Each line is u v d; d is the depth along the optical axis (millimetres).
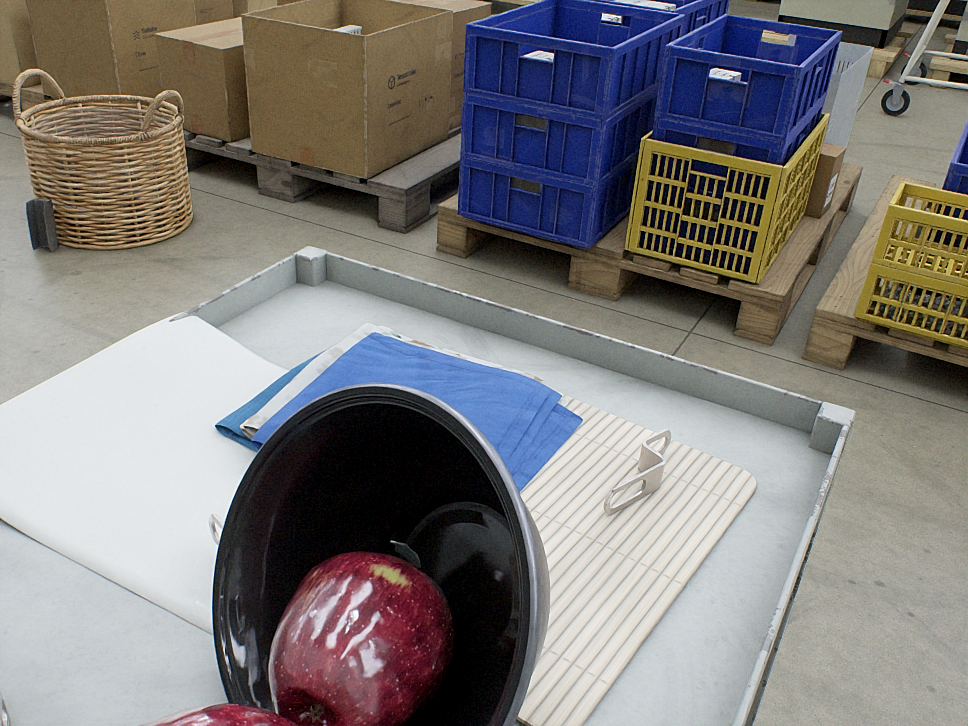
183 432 573
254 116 2856
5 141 3303
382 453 417
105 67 3123
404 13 3030
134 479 532
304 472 411
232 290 693
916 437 1997
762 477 569
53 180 2482
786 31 2465
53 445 540
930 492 1831
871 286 2088
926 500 1809
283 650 352
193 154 3142
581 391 642
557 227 2417
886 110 4286
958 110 4444
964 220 1935
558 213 2397
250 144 2985
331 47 2615
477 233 2681
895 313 2093
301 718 354
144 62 3199
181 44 2909
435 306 724
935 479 1870
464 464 407
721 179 2192
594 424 602
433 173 2846
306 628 353
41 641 429
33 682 409
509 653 401
